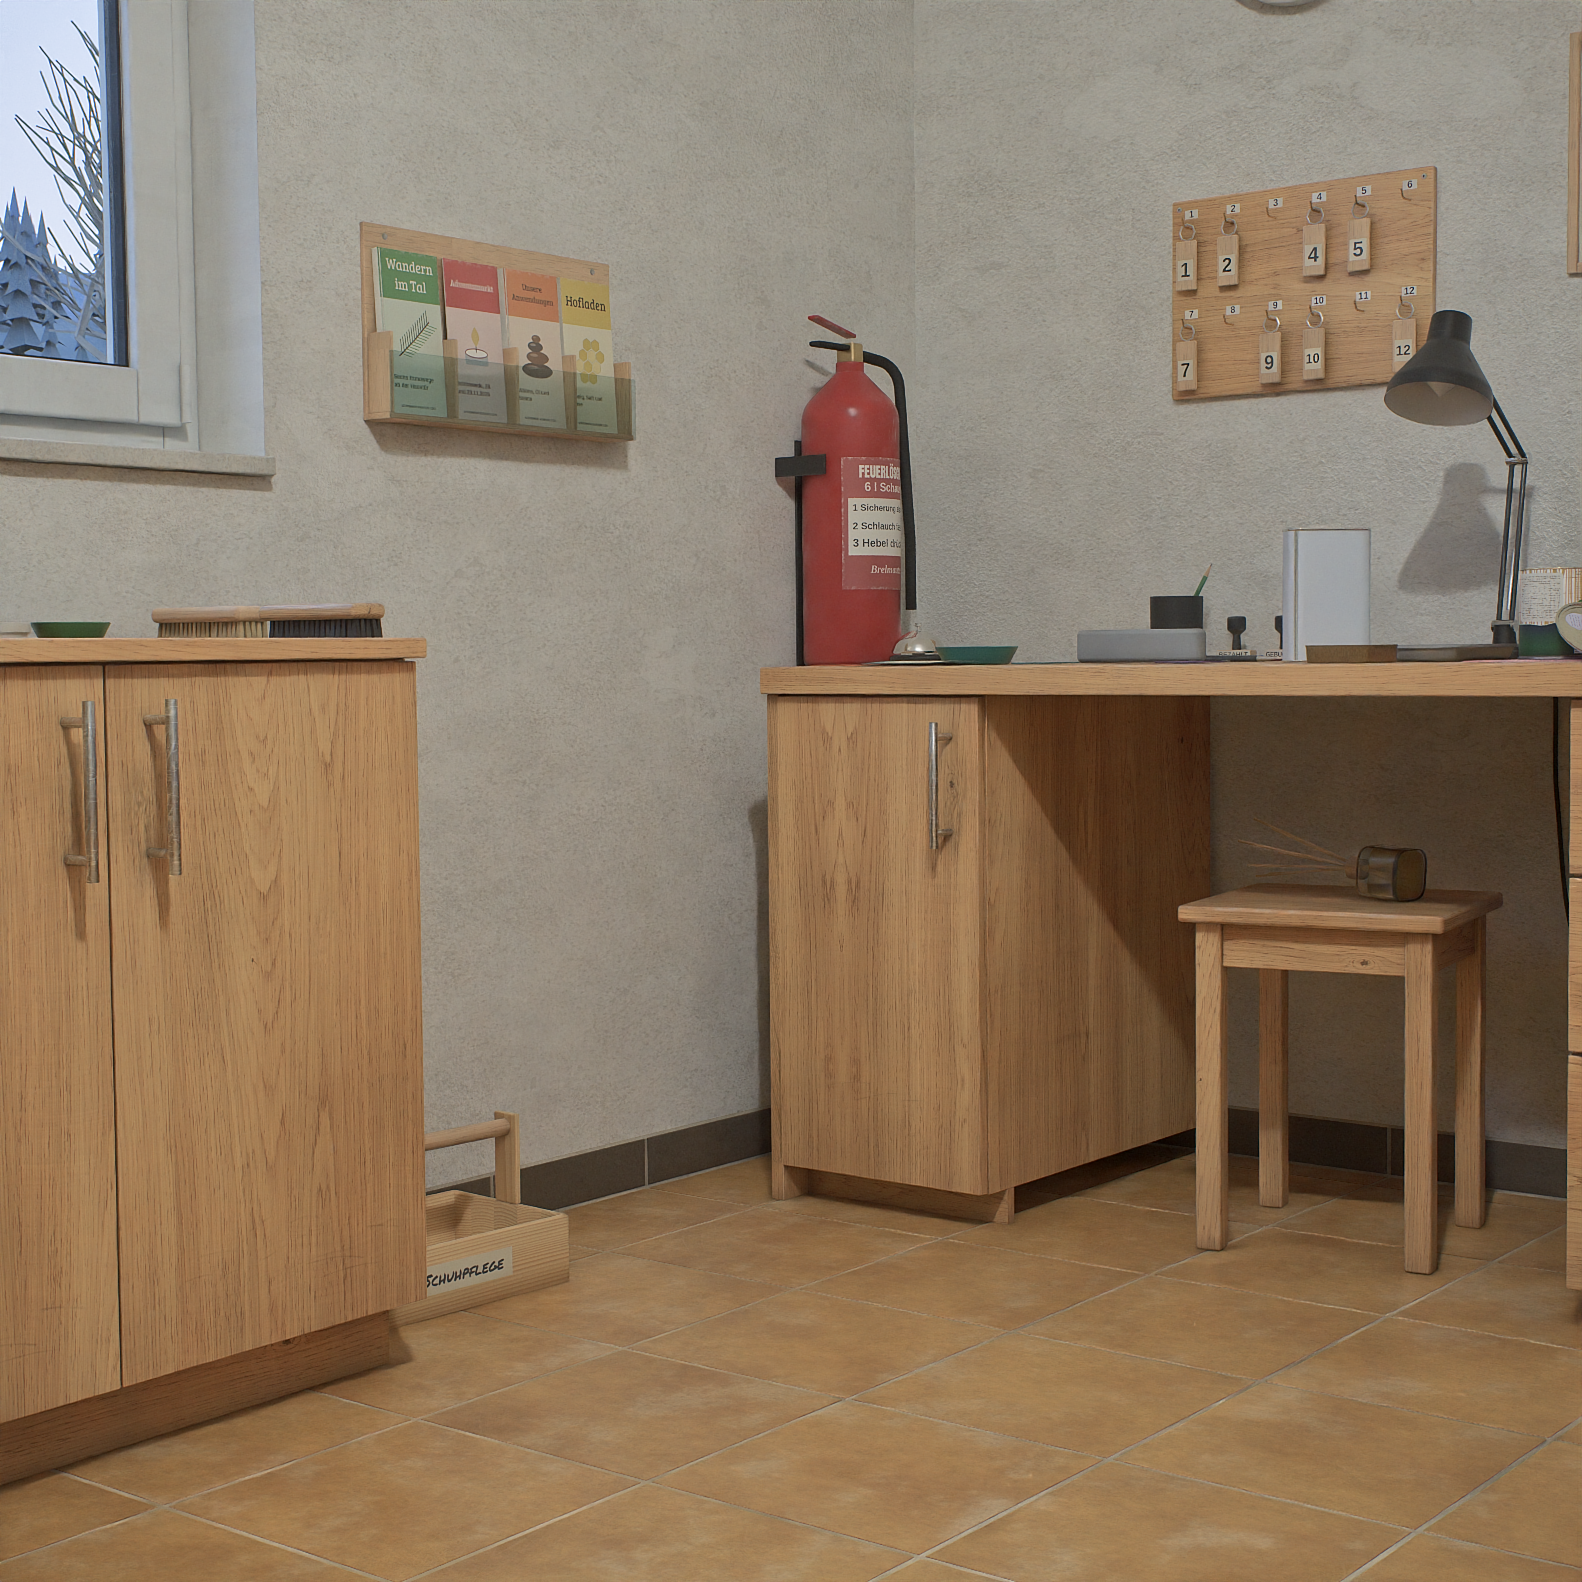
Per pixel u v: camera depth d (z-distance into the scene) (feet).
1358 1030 11.837
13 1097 7.324
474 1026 10.768
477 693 10.725
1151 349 12.354
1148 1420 8.089
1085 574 12.661
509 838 10.906
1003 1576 6.744
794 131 12.372
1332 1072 11.934
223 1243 7.960
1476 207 11.265
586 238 11.193
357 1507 7.343
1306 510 11.868
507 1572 6.810
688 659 11.837
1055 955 11.094
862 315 12.867
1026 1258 10.250
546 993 11.121
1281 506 11.950
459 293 10.466
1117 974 11.533
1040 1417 8.131
